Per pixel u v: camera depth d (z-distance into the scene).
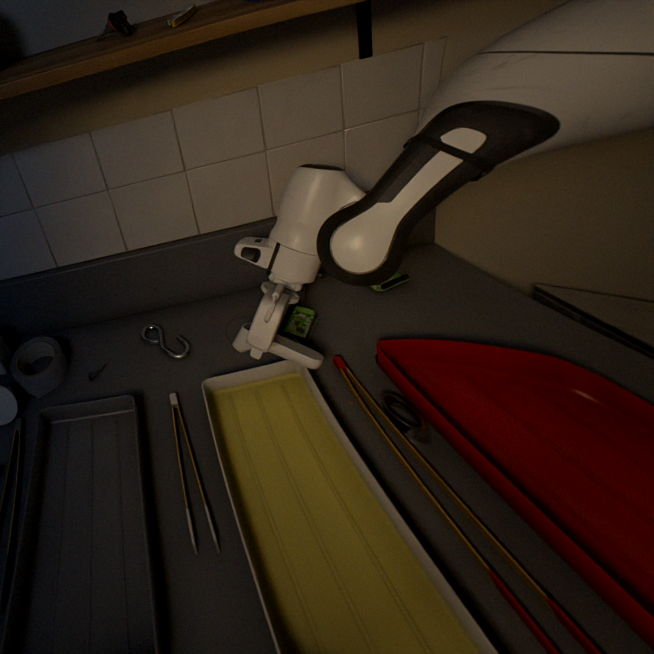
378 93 0.701
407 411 0.587
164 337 0.814
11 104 0.716
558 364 0.607
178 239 0.829
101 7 0.651
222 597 0.506
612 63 0.432
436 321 0.683
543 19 0.468
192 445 0.605
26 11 0.653
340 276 0.486
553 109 0.429
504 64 0.458
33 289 0.859
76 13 0.655
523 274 0.864
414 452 0.554
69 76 0.513
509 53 0.462
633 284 0.856
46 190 0.781
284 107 0.713
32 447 0.670
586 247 0.831
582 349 0.661
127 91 0.707
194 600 0.508
